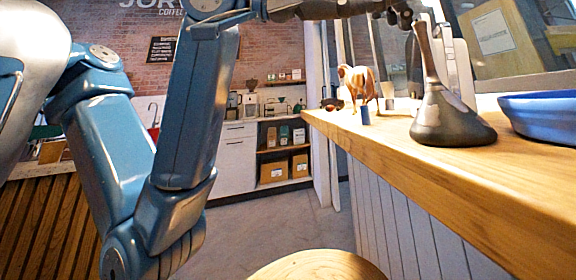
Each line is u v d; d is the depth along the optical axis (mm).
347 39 1473
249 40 3643
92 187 362
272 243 1649
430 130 190
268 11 310
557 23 5781
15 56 353
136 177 372
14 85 337
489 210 107
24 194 836
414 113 379
